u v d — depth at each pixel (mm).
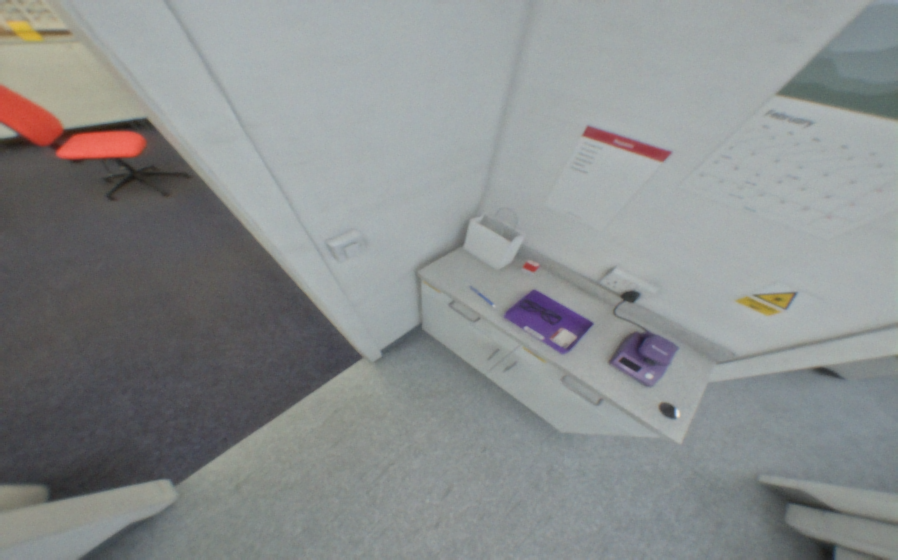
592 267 974
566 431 1315
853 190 482
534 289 975
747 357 830
